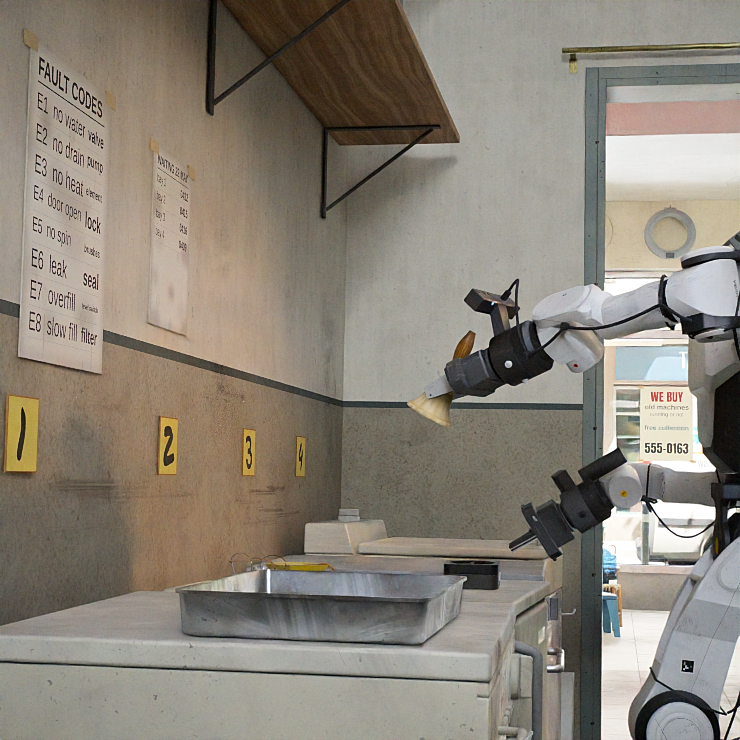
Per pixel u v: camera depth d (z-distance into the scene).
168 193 2.456
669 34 3.995
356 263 4.097
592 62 4.026
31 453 1.886
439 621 1.610
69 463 2.030
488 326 4.017
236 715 1.476
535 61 4.054
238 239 2.931
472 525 3.981
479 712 1.440
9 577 1.831
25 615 1.882
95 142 2.110
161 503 2.444
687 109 7.517
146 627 1.610
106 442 2.177
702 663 2.451
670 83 3.978
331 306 3.896
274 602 1.509
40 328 1.913
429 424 4.024
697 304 2.062
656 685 2.454
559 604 3.496
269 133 3.186
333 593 1.856
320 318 3.752
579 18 4.042
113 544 2.211
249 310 3.023
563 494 2.842
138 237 2.317
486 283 4.028
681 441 11.580
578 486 2.834
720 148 7.804
